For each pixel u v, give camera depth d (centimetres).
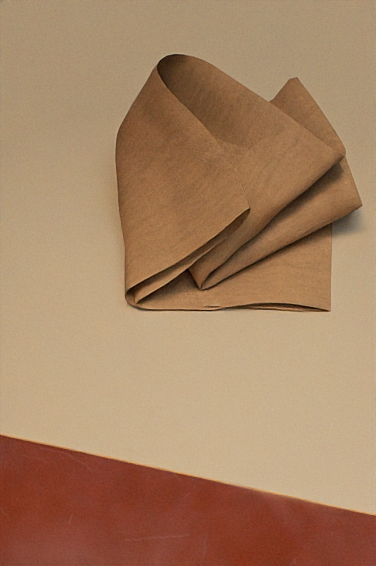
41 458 28.0
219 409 59.8
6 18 67.7
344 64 66.2
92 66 66.5
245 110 58.7
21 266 62.6
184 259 60.2
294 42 66.8
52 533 27.4
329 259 62.0
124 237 61.8
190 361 60.7
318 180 60.9
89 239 63.1
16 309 61.8
